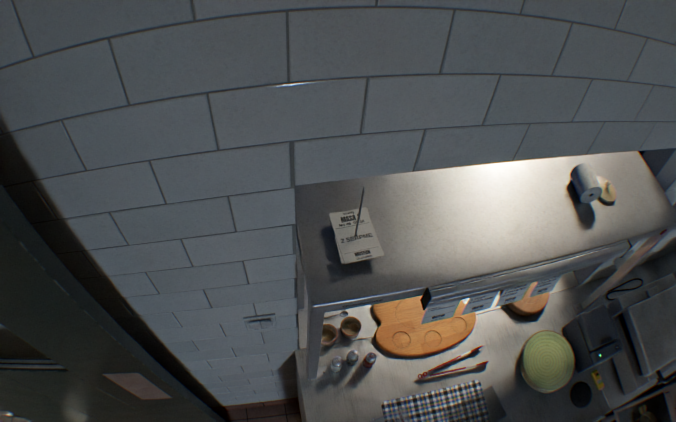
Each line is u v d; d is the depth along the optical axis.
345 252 0.823
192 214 0.684
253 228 0.745
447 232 0.874
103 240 0.699
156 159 0.573
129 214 0.656
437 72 0.527
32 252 0.475
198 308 0.974
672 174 0.926
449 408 1.209
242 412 2.034
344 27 0.455
